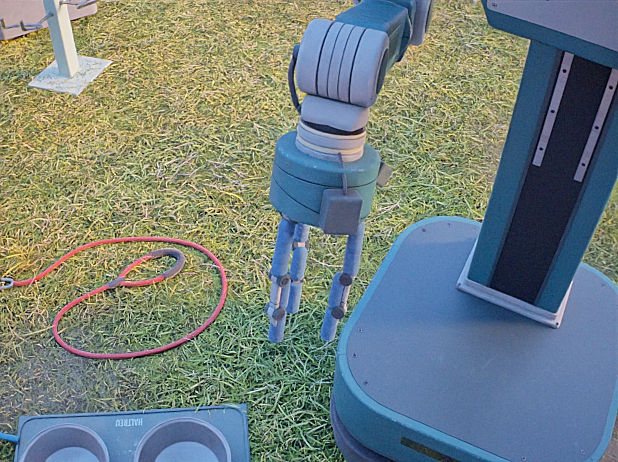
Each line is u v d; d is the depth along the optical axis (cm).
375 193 158.8
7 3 202.0
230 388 124.2
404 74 195.5
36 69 198.2
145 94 187.8
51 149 171.5
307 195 59.2
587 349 98.4
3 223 152.9
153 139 173.5
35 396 122.0
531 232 92.4
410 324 101.7
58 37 184.0
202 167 163.8
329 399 122.8
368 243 148.0
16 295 138.3
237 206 156.0
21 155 169.2
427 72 196.7
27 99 184.8
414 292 105.9
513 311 103.4
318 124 58.1
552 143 80.9
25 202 157.8
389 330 101.0
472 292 105.3
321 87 56.1
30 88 192.0
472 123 178.7
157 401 121.7
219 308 135.6
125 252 145.2
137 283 139.3
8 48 209.1
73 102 185.9
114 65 199.2
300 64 55.0
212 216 154.2
